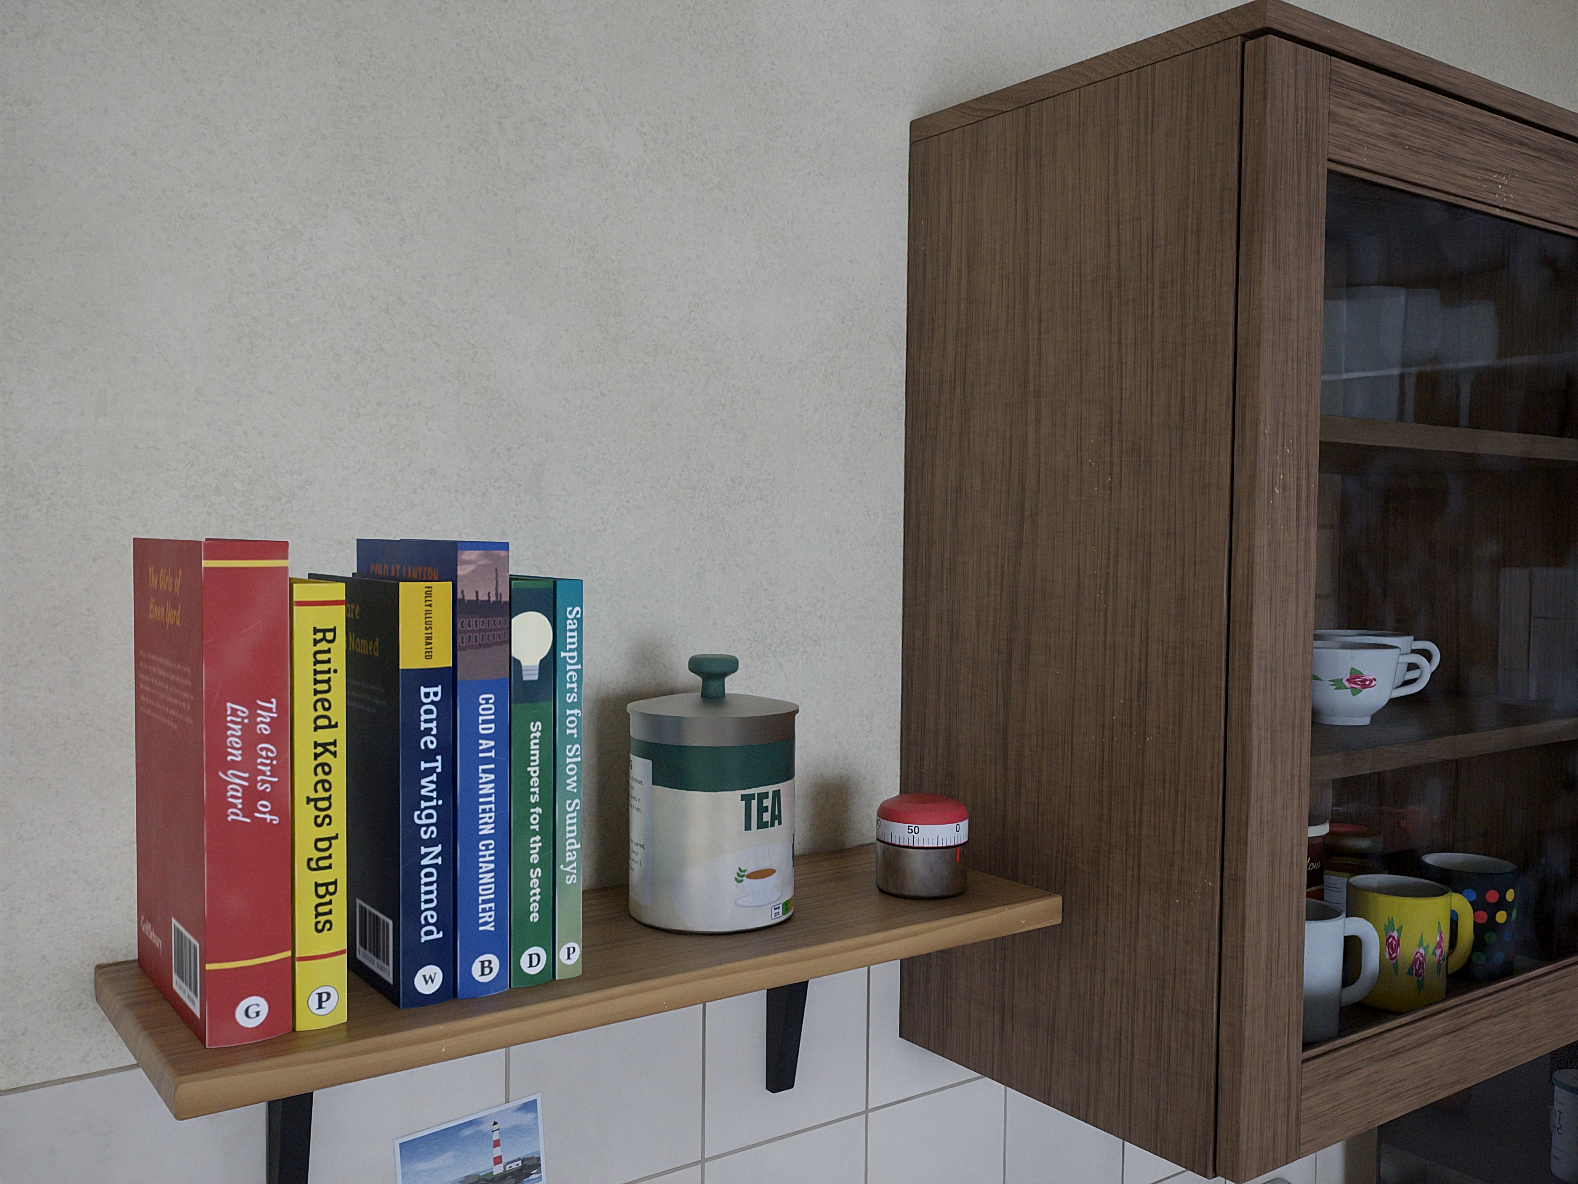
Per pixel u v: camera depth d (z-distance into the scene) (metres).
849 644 1.071
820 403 1.044
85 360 0.753
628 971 0.766
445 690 0.707
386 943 0.716
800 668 1.044
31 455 0.740
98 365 0.757
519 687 0.730
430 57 0.857
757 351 1.009
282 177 0.809
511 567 0.904
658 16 0.949
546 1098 0.930
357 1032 0.670
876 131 1.064
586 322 0.928
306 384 0.822
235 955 0.649
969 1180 1.165
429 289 0.864
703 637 0.993
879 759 1.093
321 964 0.673
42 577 0.746
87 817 0.764
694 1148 1.002
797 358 1.030
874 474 1.078
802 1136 1.059
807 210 1.029
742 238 0.997
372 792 0.729
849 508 1.065
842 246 1.050
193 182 0.781
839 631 1.064
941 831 0.919
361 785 0.742
